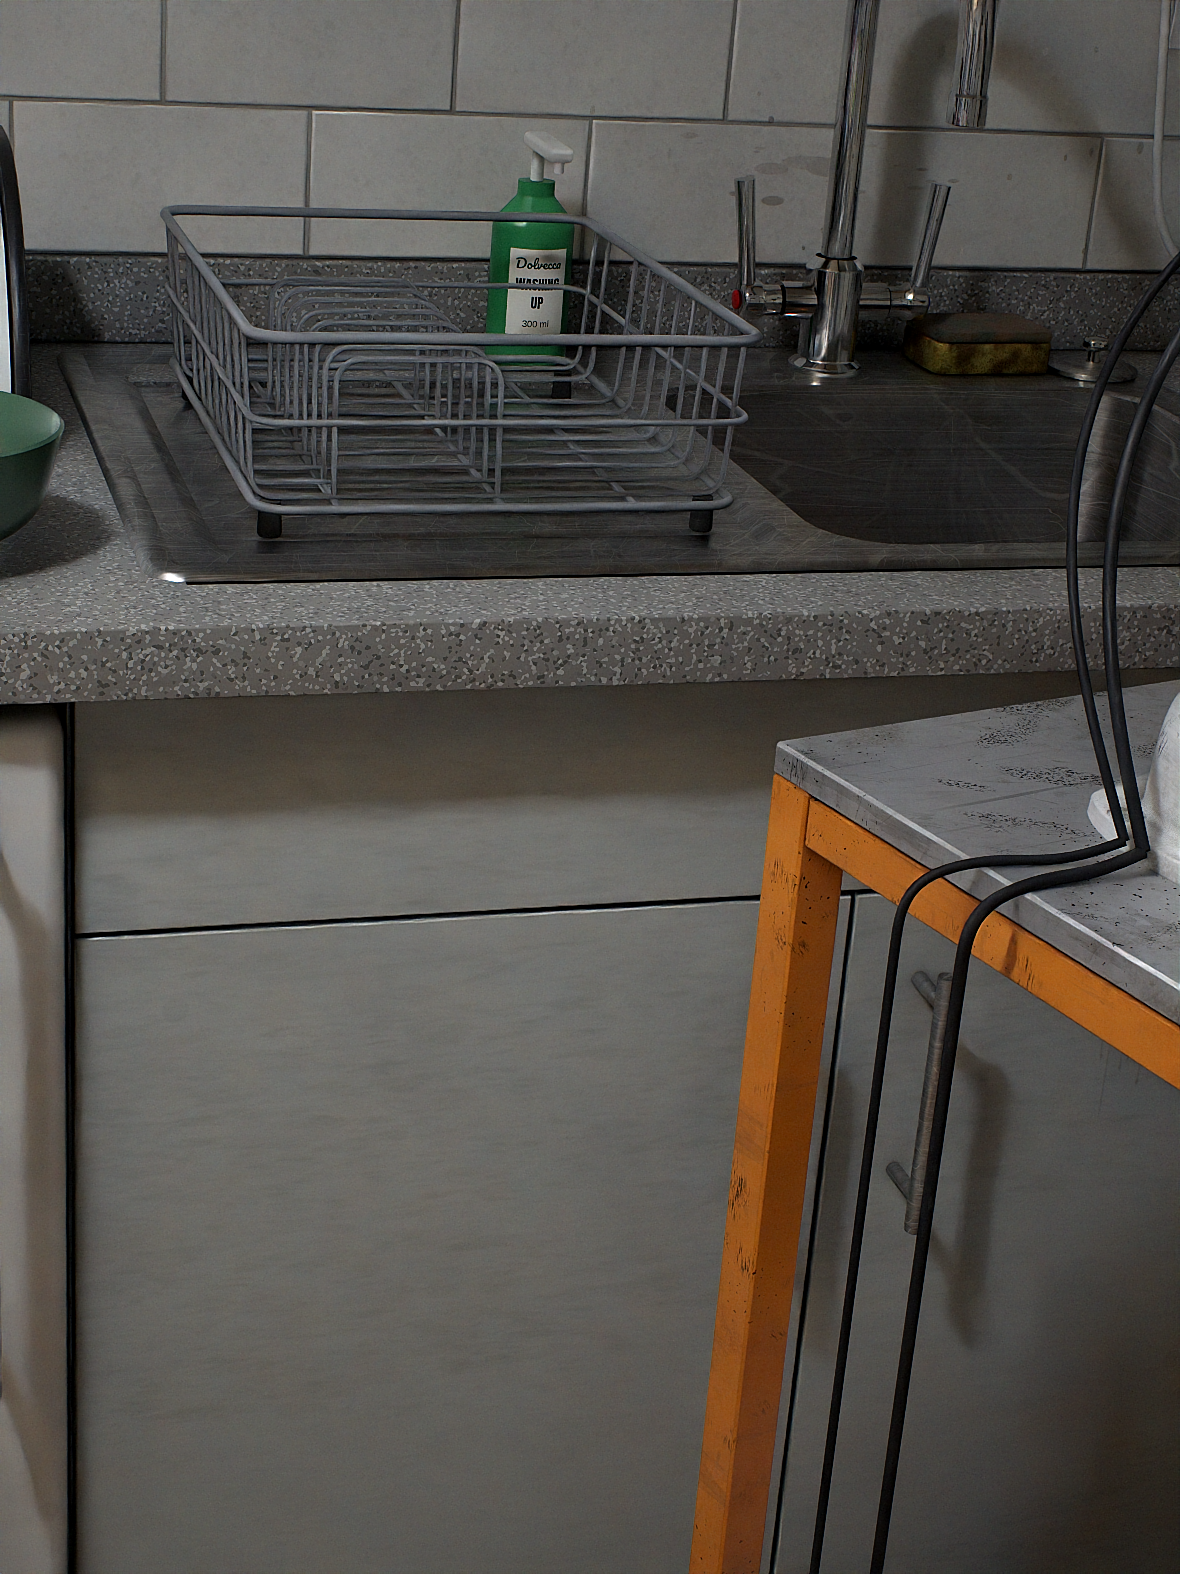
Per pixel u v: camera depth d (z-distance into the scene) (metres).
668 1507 1.607
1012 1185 1.585
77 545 1.366
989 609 1.379
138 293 1.792
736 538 1.481
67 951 1.372
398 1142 1.450
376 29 1.775
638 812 1.413
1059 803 1.158
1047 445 1.892
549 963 1.433
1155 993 1.003
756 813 1.434
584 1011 1.452
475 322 1.867
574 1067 1.464
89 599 1.285
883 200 1.926
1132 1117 1.591
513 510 1.417
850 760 1.189
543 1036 1.450
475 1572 1.584
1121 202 1.981
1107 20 1.921
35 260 1.764
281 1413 1.499
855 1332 1.595
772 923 1.228
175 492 1.463
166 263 1.789
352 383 1.746
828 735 1.217
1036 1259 1.613
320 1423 1.509
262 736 1.334
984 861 1.082
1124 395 1.873
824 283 1.834
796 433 1.833
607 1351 1.547
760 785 1.428
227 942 1.373
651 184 1.872
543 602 1.333
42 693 1.250
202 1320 1.459
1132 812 1.082
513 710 1.368
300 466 1.465
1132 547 1.499
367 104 1.793
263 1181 1.436
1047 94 1.930
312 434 1.462
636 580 1.379
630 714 1.388
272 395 1.601
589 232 1.872
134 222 1.779
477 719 1.364
